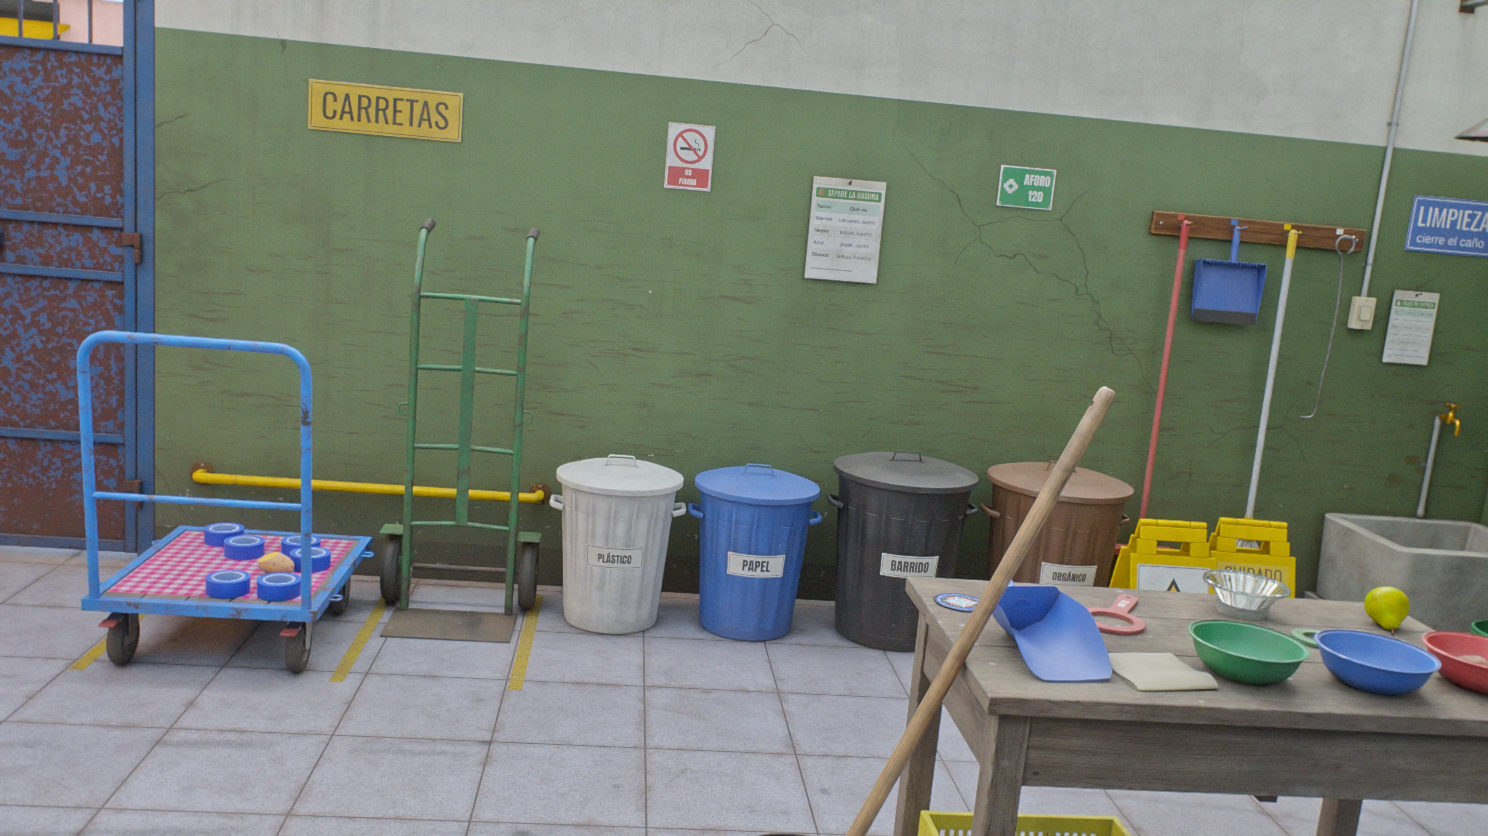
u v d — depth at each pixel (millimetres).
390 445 4210
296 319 4104
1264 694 1739
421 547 4286
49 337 4078
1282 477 4518
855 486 3945
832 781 3062
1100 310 4339
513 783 2910
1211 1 4170
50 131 3958
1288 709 1691
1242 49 4210
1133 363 4386
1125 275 4323
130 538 4207
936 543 3925
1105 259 4306
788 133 4130
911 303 4275
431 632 3796
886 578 3937
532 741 3136
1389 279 4411
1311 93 4259
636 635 3942
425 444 3886
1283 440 4491
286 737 3040
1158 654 1845
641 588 3928
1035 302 4313
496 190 4082
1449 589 4114
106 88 3949
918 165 4188
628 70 4047
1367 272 4379
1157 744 1716
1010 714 1654
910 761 2141
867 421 4341
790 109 4116
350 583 3928
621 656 3755
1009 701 1650
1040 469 4131
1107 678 1731
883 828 2851
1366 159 4320
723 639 3975
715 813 2852
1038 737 1698
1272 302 4389
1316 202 4334
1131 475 4465
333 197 4041
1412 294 4410
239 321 4089
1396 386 4490
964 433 4380
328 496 4225
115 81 3947
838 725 3395
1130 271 4322
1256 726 1690
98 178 3998
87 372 3102
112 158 3990
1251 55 4216
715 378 4265
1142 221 4292
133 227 4018
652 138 4094
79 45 3904
